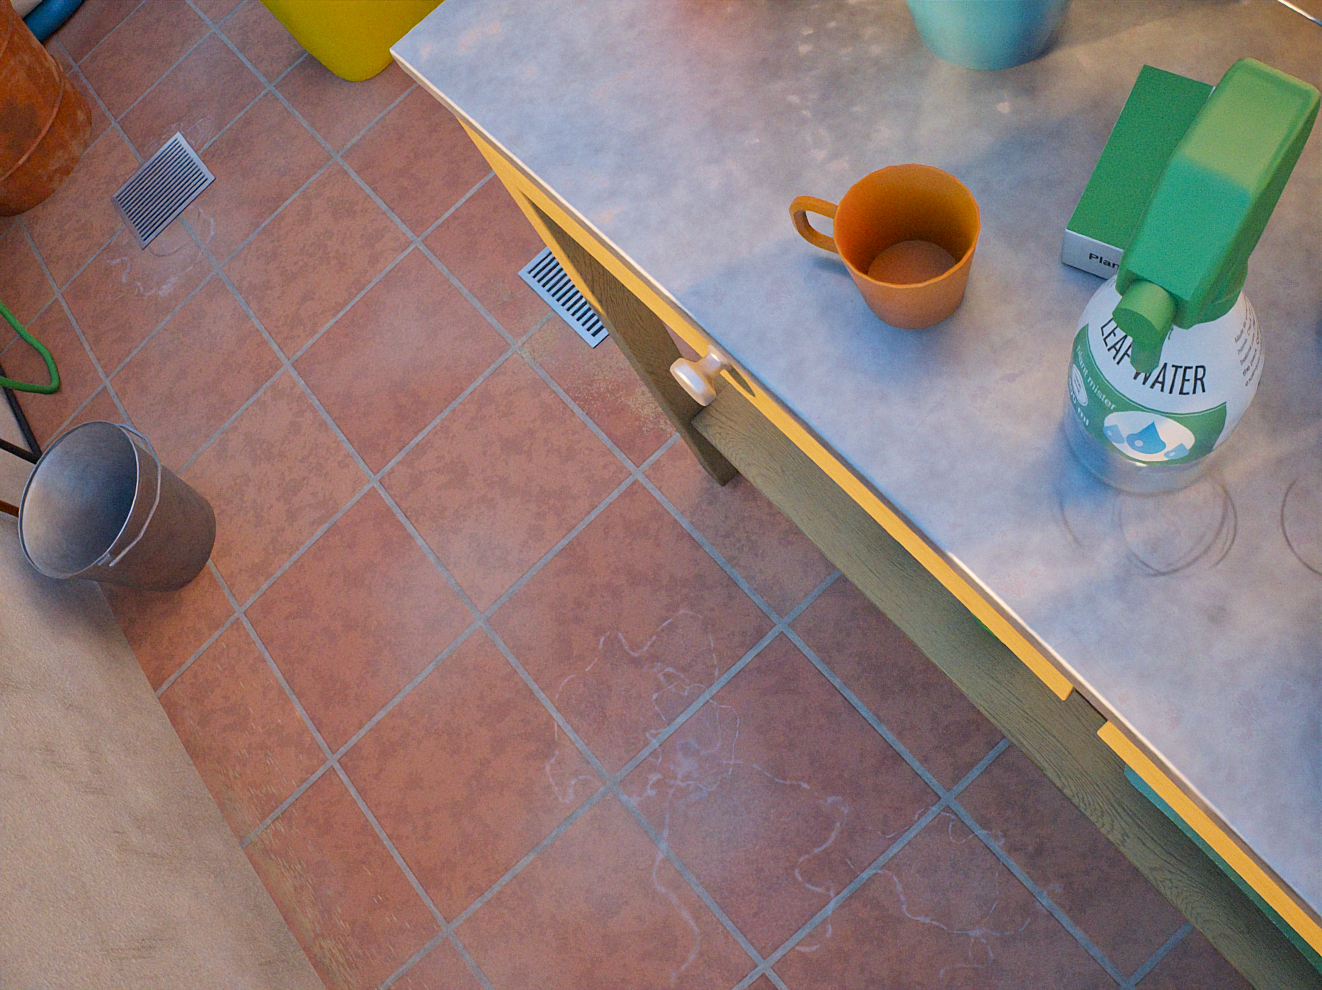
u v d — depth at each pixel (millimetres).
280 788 1456
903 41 568
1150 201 279
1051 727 1004
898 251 522
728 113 583
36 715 1258
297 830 1427
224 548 1622
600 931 1270
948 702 1249
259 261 1809
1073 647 440
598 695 1374
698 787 1298
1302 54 499
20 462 1745
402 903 1350
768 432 1192
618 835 1305
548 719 1381
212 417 1719
